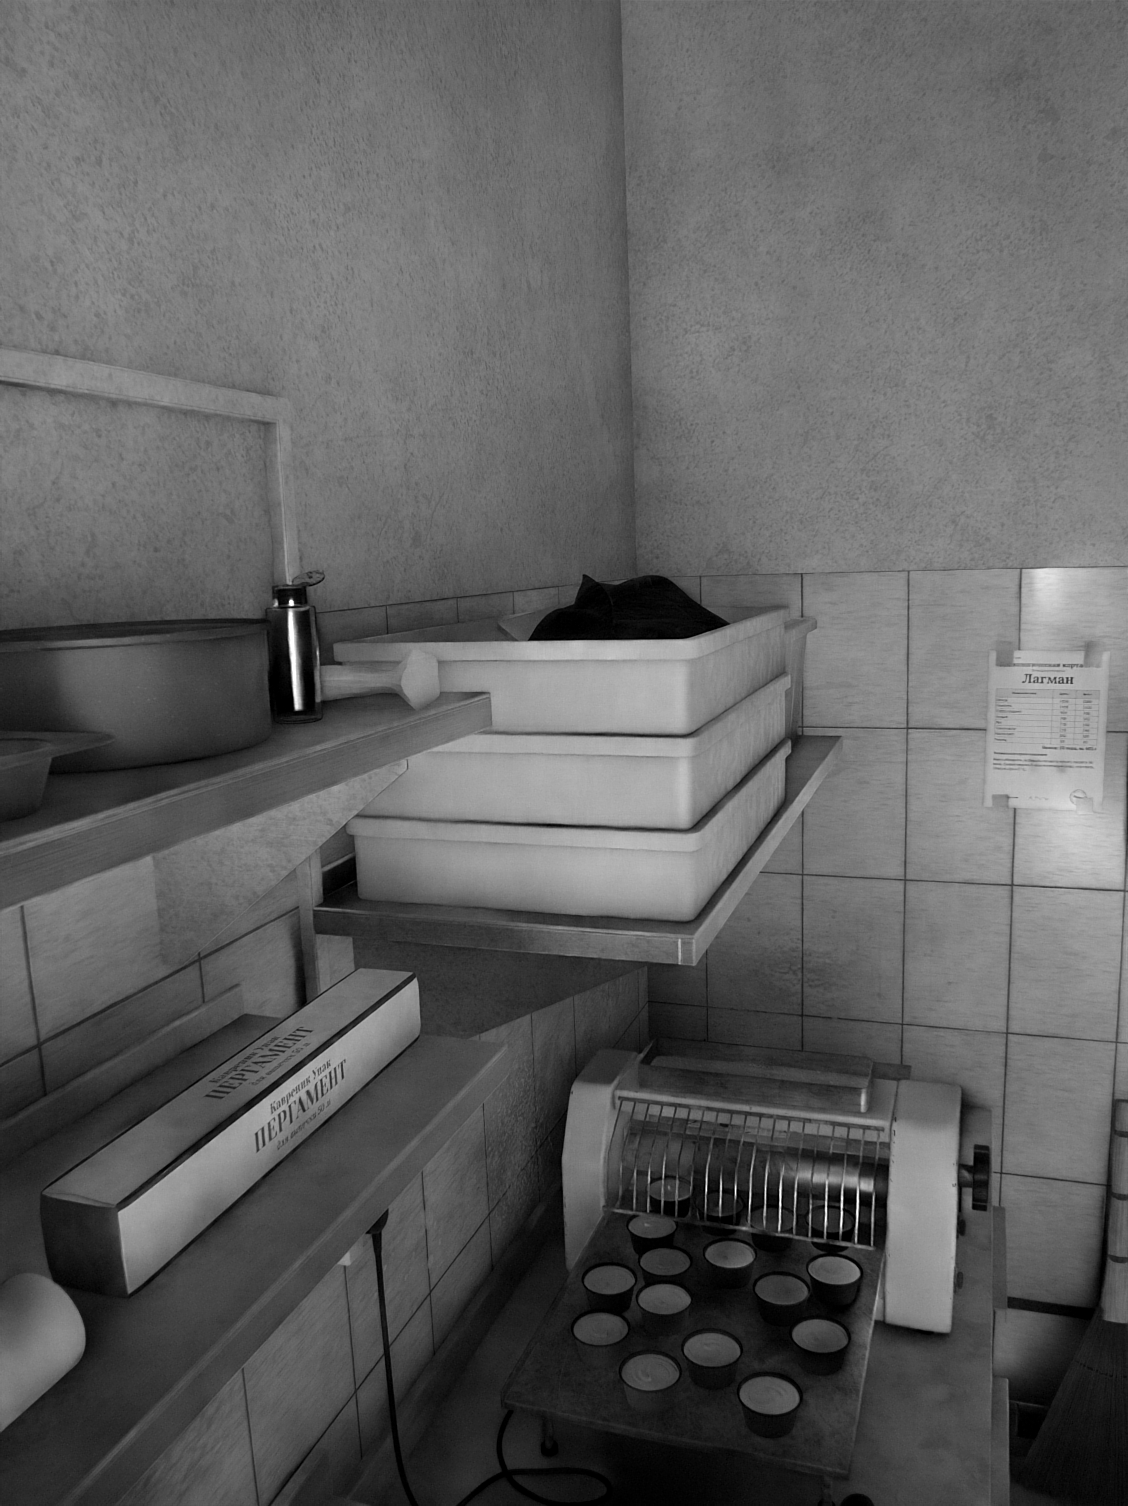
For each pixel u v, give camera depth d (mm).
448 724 905
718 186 2201
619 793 1124
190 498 1042
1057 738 2169
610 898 1146
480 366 1630
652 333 2290
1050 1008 2257
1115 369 2033
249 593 1131
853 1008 2387
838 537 2240
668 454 2320
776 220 2177
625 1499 1356
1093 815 2172
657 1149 1814
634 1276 1547
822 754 2010
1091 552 2097
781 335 2211
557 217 1904
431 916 1179
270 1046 891
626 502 2303
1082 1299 2330
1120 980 2204
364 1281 1373
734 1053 1827
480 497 1641
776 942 2417
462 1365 1587
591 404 2088
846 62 2089
